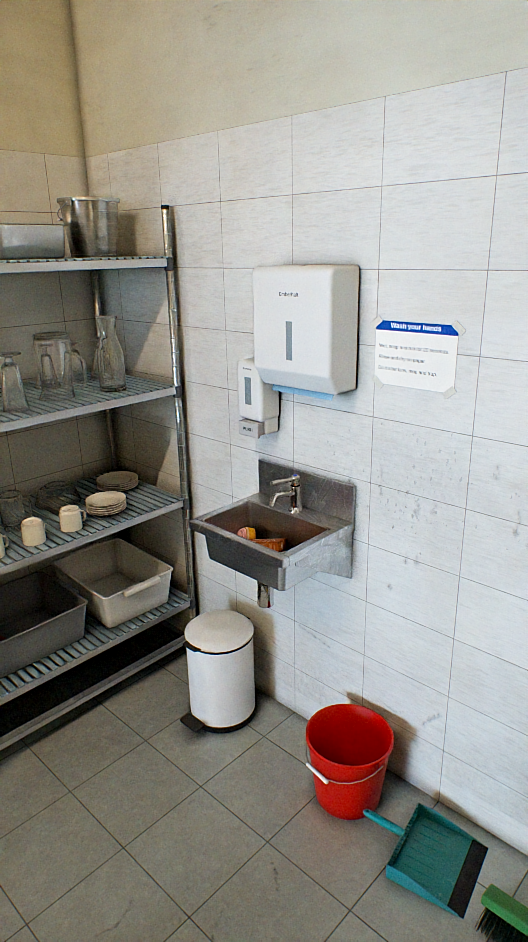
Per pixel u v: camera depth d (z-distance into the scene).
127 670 2.440
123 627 2.391
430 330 1.585
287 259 1.844
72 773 2.107
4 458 2.414
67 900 1.694
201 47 1.866
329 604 2.090
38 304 2.382
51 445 2.547
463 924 1.614
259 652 2.426
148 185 2.185
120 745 2.222
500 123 1.350
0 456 2.401
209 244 2.051
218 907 1.668
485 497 1.598
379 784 1.898
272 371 1.826
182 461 2.384
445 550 1.722
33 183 2.273
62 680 2.406
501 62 1.319
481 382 1.528
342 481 1.915
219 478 2.324
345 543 1.916
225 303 2.069
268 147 1.789
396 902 1.672
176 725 2.310
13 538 2.117
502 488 1.560
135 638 2.659
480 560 1.654
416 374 1.644
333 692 2.188
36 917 1.652
